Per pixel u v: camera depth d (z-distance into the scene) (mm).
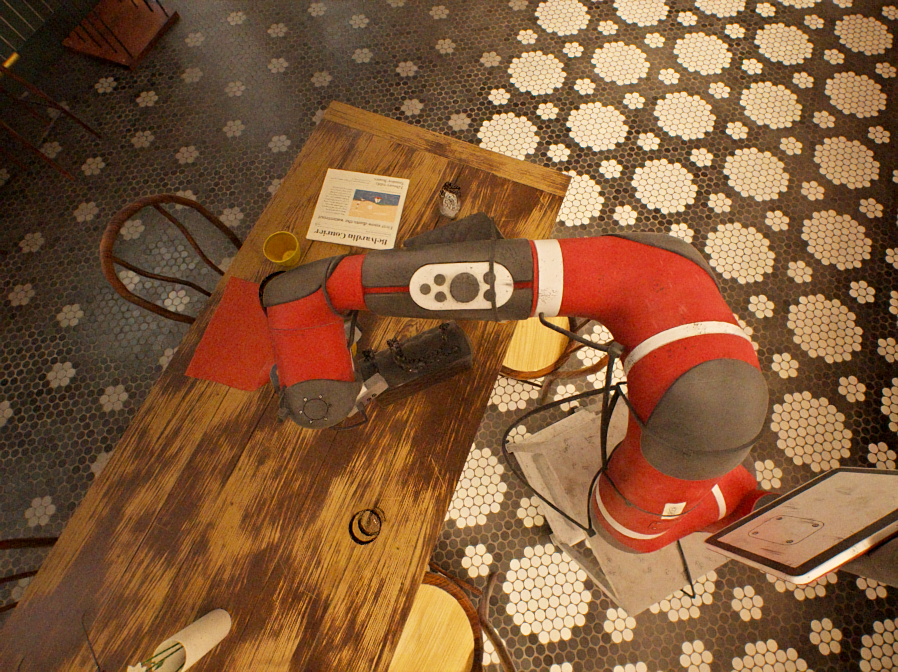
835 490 507
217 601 882
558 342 1368
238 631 865
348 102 2277
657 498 383
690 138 2184
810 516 477
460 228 1024
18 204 2089
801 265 1950
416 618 1131
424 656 1105
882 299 1894
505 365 1347
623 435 965
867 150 2151
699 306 312
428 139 1255
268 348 1054
